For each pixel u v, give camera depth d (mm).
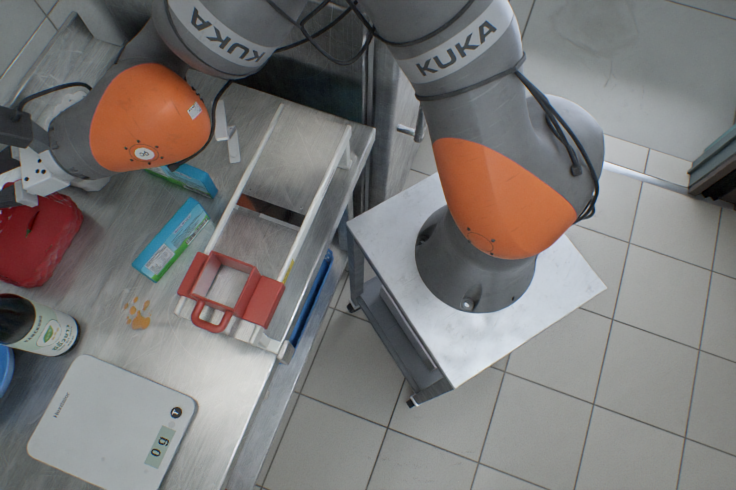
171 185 962
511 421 1636
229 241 815
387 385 1670
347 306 1706
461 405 1651
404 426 1628
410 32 521
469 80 548
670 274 1806
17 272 898
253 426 1396
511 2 2213
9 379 793
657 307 1766
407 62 564
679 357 1709
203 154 985
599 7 2210
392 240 1045
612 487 1573
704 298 1778
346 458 1594
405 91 1072
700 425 1637
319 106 1106
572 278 1022
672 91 2068
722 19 2196
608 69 2100
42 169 691
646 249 1838
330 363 1691
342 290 1776
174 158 679
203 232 931
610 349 1716
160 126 629
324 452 1599
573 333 1733
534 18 2185
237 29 535
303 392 1660
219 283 791
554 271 1027
